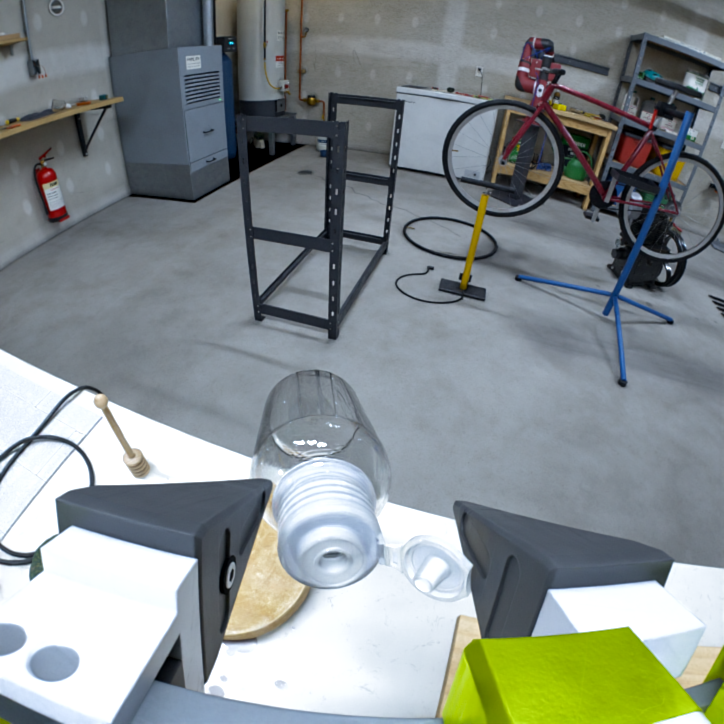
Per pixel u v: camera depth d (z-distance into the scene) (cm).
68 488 32.3
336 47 368.4
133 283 199.4
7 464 31.9
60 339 160.9
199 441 38.7
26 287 191.5
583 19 283.5
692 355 190.8
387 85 383.7
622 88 312.6
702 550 104.9
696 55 235.6
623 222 198.8
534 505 120.3
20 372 42.5
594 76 315.3
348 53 370.1
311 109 422.2
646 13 257.4
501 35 318.7
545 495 123.2
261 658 24.3
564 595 5.2
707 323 220.4
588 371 173.0
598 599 5.0
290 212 281.1
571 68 318.2
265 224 262.9
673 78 286.4
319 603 28.0
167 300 189.4
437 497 121.5
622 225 200.0
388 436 138.6
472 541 9.3
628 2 257.3
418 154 370.4
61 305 180.5
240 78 363.4
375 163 400.2
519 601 6.1
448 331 186.8
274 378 155.3
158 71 228.7
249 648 24.7
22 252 219.1
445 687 22.7
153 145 269.7
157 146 269.5
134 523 5.1
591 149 355.0
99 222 260.2
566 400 157.8
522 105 178.3
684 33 254.6
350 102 189.2
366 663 24.7
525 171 331.7
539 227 303.9
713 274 288.4
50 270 206.5
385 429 140.9
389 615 27.7
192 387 147.7
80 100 214.9
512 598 6.5
